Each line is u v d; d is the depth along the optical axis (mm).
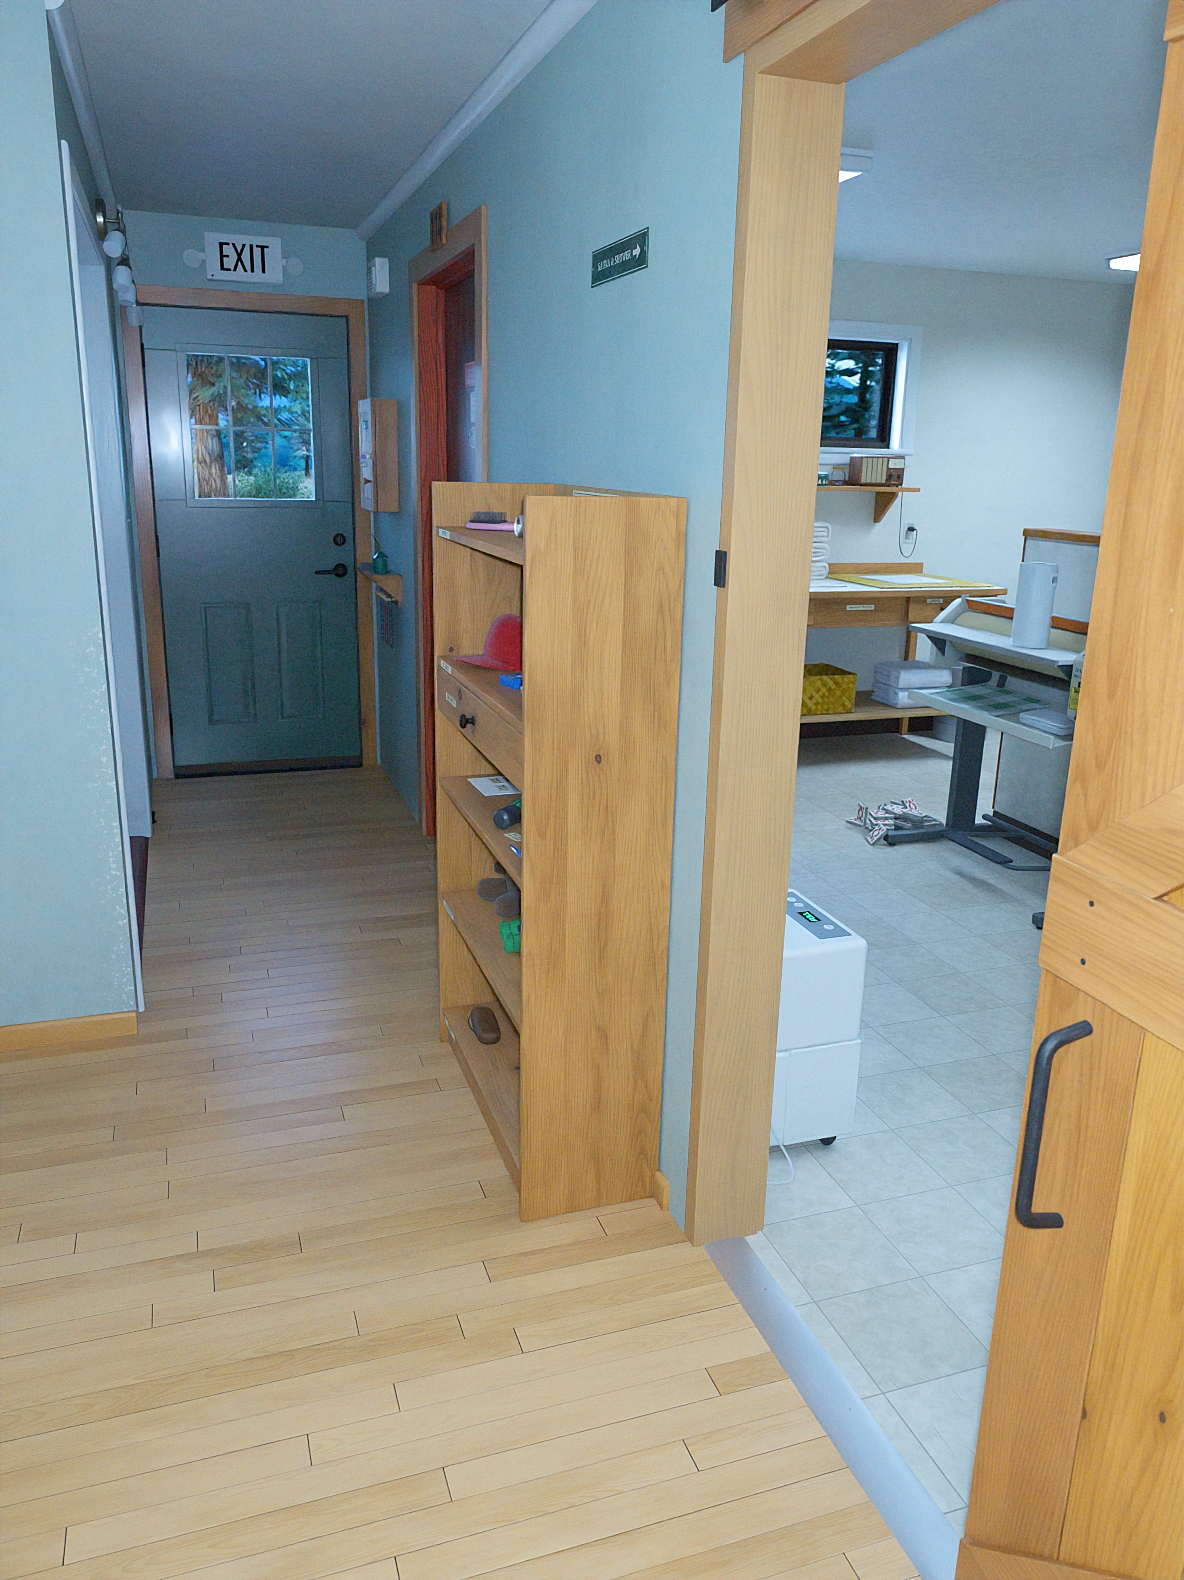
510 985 2449
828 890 4224
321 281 5105
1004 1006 3356
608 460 2452
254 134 3578
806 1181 2520
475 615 2799
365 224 4868
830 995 2499
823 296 1881
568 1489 1757
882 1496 1753
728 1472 1794
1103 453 6672
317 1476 1769
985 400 6333
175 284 4925
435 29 2645
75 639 2791
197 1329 2056
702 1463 1809
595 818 2179
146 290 4881
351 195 4410
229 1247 2268
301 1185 2464
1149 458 1034
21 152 2505
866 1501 1750
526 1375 1972
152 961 3510
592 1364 2000
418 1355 2010
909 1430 1879
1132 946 1073
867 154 3775
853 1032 2547
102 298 4075
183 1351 2005
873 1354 2037
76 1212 2360
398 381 4625
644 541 2068
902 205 4582
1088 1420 1192
